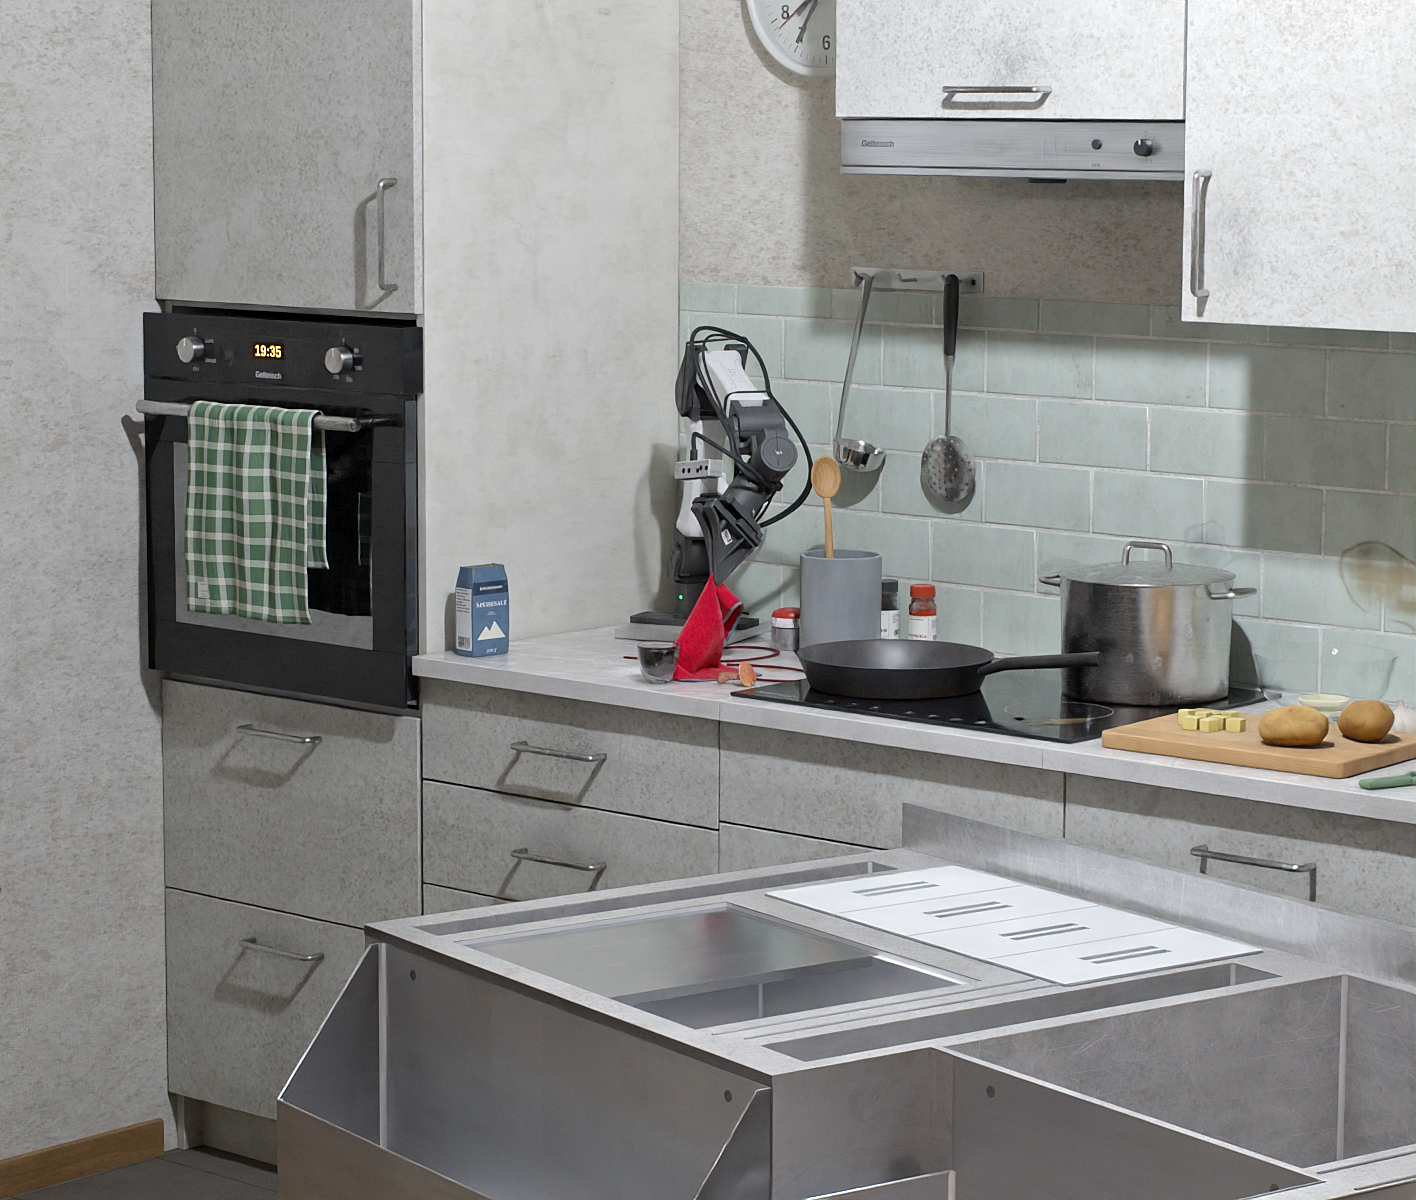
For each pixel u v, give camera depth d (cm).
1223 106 489.9
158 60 590.9
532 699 549.9
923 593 566.7
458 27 559.5
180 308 598.9
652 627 582.6
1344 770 464.3
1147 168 500.6
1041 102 509.2
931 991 394.8
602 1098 386.5
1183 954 410.6
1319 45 479.4
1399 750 475.0
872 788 508.5
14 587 580.9
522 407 577.5
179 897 607.5
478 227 566.6
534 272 576.8
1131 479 547.2
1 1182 588.1
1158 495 544.3
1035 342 556.3
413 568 564.4
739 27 589.0
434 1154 416.4
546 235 578.1
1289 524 530.0
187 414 581.5
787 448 541.8
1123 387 546.6
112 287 590.3
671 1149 376.4
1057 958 408.5
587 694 539.6
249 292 582.1
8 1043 588.2
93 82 583.7
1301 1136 402.5
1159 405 542.8
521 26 569.7
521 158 572.3
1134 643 514.1
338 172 566.1
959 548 569.6
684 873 533.1
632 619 587.4
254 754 591.8
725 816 526.9
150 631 601.7
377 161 560.3
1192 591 513.7
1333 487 524.7
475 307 567.6
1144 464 545.4
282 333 574.0
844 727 508.2
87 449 589.5
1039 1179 358.9
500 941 420.1
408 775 568.8
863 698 520.6
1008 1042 376.9
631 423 596.9
